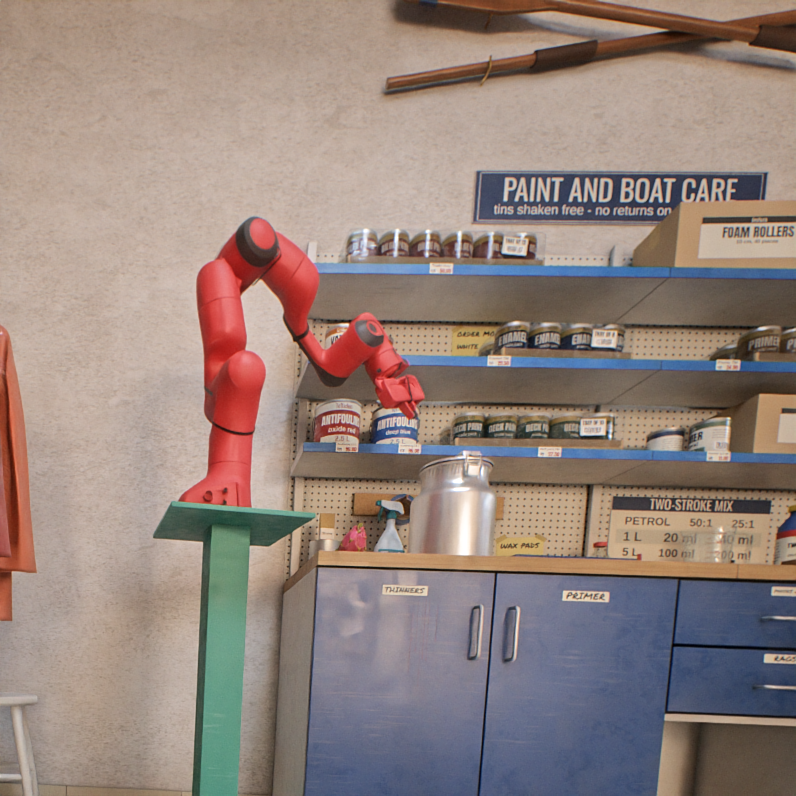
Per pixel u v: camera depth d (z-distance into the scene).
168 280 2.156
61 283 2.173
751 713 1.579
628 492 2.134
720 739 2.071
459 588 1.589
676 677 1.580
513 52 2.053
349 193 2.109
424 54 2.066
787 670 1.567
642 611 1.572
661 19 1.943
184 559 2.224
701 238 1.837
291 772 1.858
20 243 2.169
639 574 1.561
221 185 2.125
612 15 1.954
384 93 2.081
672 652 1.579
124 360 2.183
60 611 2.258
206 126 2.114
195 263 2.148
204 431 2.188
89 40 2.110
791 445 1.859
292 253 1.471
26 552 1.492
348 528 2.185
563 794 1.615
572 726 1.601
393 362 1.640
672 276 1.819
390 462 1.974
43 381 2.201
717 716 1.601
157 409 2.190
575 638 1.585
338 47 2.077
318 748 1.635
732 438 1.936
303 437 2.142
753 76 2.026
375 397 2.100
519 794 1.620
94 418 2.202
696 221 1.836
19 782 2.312
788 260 1.823
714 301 1.927
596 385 1.955
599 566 1.563
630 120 2.053
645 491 2.131
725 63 2.027
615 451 1.862
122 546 2.231
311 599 1.656
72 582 2.248
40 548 2.244
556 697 1.598
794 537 1.740
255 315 2.152
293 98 2.095
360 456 1.931
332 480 2.175
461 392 2.039
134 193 2.140
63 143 2.139
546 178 2.072
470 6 1.971
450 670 1.605
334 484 2.176
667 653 1.577
